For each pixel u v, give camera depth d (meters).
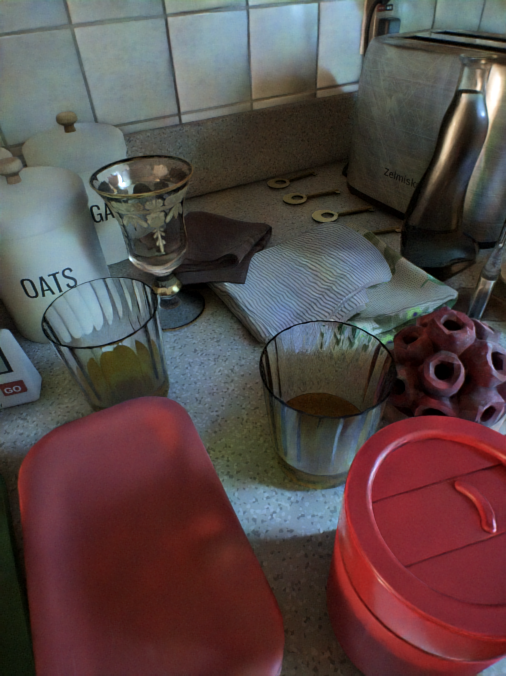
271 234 0.541
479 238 0.484
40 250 0.346
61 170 0.377
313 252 0.460
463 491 0.162
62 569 0.196
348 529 0.155
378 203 0.572
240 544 0.199
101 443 0.248
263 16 0.554
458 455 0.174
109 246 0.493
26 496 0.220
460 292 0.445
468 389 0.289
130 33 0.498
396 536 0.152
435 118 0.456
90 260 0.387
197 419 0.338
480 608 0.130
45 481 0.228
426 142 0.476
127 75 0.522
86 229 0.375
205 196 0.639
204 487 0.221
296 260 0.461
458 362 0.282
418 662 0.158
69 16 0.463
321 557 0.258
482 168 0.440
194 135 0.583
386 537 0.151
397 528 0.154
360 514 0.154
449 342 0.285
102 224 0.474
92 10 0.468
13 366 0.330
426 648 0.145
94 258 0.392
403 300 0.420
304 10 0.573
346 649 0.207
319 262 0.443
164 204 0.336
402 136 0.500
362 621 0.170
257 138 0.628
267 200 0.621
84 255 0.378
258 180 0.671
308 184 0.658
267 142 0.639
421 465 0.172
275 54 0.590
